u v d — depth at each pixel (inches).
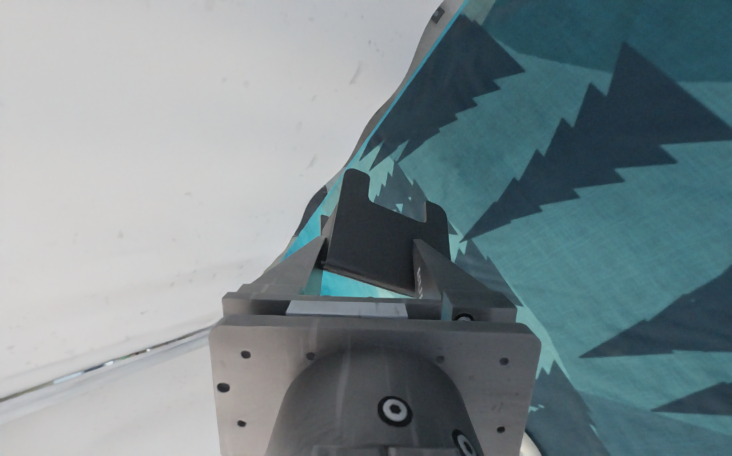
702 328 7.47
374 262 7.12
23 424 21.61
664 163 7.59
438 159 12.21
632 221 8.16
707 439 7.64
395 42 11.48
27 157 8.31
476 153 11.05
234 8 7.77
